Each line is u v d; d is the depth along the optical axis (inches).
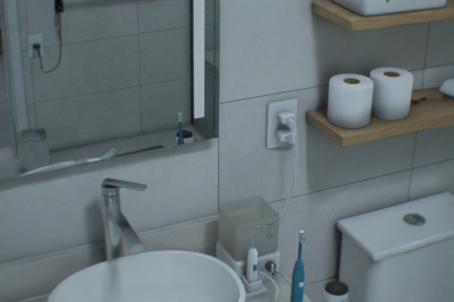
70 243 70.86
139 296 69.01
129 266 68.11
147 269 68.84
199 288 69.13
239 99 72.55
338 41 74.78
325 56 74.83
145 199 72.51
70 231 70.34
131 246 62.16
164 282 69.49
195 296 69.20
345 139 71.30
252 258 69.98
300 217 81.89
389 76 75.82
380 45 77.23
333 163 80.83
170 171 72.46
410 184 87.19
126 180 70.77
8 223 67.21
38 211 68.06
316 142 78.69
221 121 72.68
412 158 85.65
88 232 71.24
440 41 80.52
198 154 73.06
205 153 73.35
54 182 67.61
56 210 68.83
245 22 69.48
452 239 82.85
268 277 71.10
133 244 62.38
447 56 81.81
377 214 84.89
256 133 74.98
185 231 75.00
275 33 71.32
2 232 67.30
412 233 81.46
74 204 69.39
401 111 74.59
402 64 79.49
